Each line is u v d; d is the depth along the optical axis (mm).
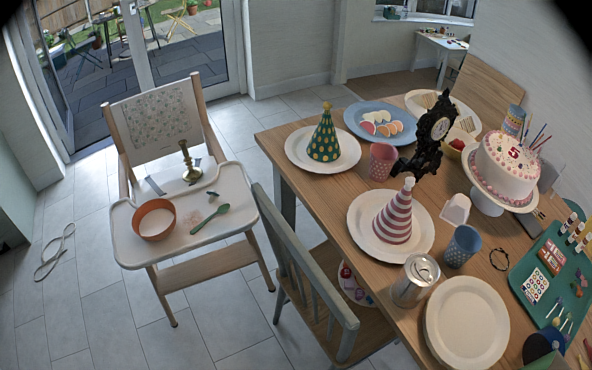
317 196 820
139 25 1681
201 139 1156
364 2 2152
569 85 834
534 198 683
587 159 892
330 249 1071
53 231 1676
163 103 981
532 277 643
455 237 678
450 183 857
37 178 1847
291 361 1263
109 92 2813
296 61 2377
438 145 789
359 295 939
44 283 1440
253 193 674
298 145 945
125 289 1454
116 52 3711
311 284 638
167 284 1116
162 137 1072
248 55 2198
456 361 520
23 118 1472
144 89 2080
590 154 866
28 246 1597
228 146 2113
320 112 2367
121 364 1211
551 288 622
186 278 1134
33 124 1558
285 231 593
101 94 2810
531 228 734
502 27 1022
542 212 792
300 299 961
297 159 892
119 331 1313
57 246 1605
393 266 692
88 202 1825
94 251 1590
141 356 1246
